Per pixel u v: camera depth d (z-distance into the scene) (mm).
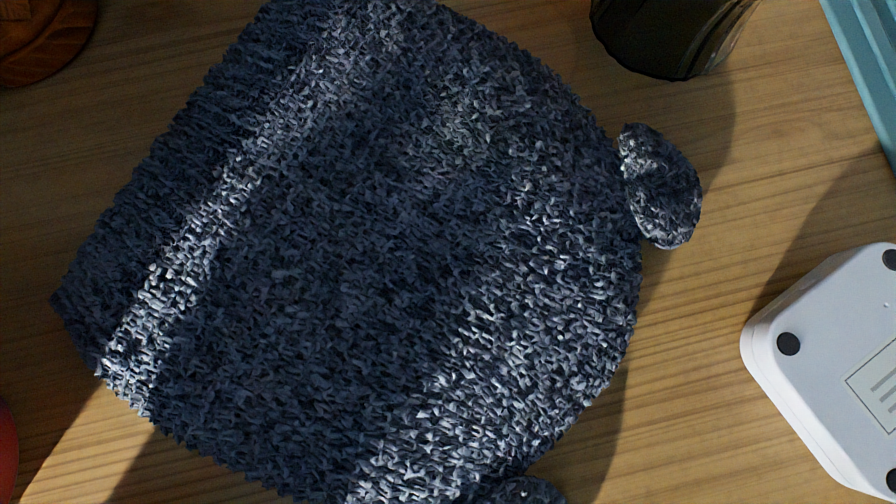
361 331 148
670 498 163
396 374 146
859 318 158
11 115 193
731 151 192
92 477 162
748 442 167
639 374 172
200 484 162
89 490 161
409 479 146
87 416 167
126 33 202
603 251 162
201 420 148
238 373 148
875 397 152
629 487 163
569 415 154
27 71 188
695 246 183
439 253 152
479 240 155
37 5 178
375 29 180
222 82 175
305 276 152
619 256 162
